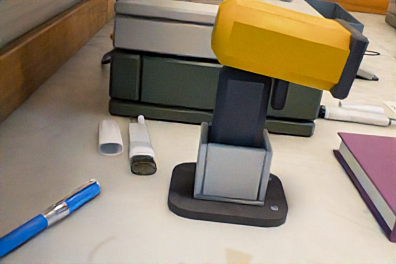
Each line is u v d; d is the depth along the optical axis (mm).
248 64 345
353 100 710
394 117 660
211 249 352
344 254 363
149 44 526
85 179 424
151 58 532
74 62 739
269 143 393
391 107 697
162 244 351
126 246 345
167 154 485
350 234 389
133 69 536
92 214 377
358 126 614
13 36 559
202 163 385
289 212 409
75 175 429
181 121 560
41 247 334
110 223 368
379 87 787
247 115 376
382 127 620
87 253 334
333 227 395
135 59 532
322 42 334
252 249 357
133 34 522
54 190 403
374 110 643
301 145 541
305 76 344
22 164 437
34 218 346
